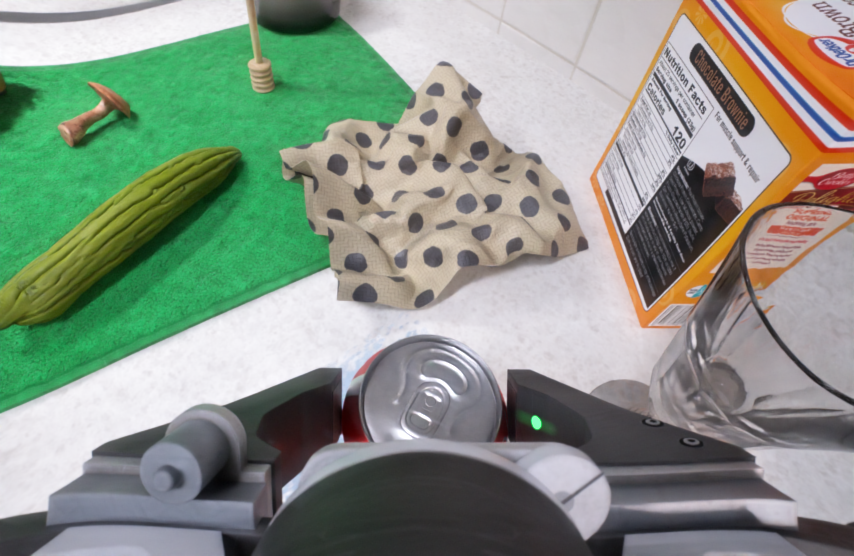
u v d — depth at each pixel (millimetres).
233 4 509
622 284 346
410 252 321
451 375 165
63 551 76
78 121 351
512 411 162
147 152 362
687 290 283
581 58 468
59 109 380
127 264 304
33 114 373
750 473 92
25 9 453
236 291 303
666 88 295
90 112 357
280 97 416
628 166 344
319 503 58
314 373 165
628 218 343
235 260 316
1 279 288
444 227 317
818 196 212
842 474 283
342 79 441
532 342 310
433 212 333
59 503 84
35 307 257
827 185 206
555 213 341
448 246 301
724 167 244
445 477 59
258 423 117
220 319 295
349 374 283
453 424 155
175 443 79
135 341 276
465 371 166
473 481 59
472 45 508
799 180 202
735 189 237
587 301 334
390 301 296
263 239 328
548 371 300
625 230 347
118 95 371
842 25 216
